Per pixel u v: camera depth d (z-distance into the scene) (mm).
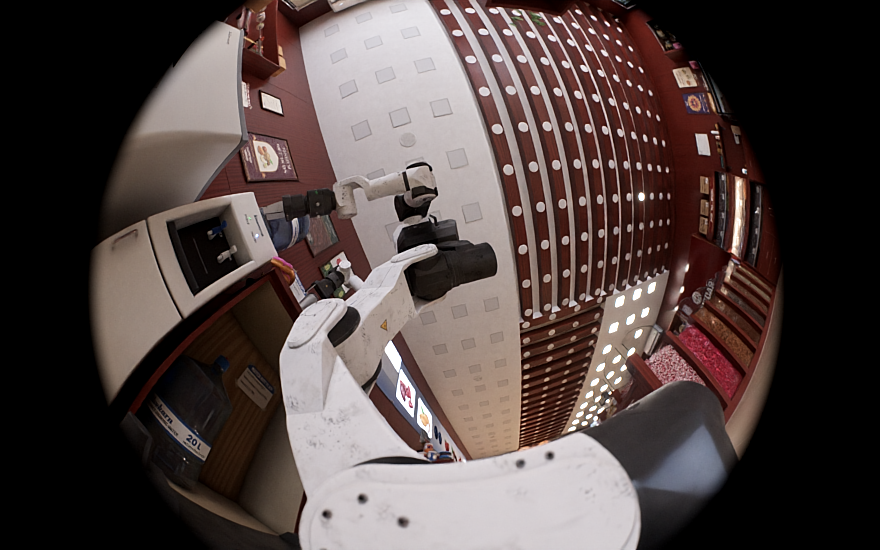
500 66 1409
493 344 3304
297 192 1350
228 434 416
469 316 3027
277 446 541
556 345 3387
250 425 553
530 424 5028
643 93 1064
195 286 299
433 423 3308
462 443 5330
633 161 1827
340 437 154
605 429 104
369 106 1690
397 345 2846
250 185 844
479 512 59
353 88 1539
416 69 1468
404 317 501
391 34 1137
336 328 306
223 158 333
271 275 604
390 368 2385
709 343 555
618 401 1033
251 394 636
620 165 1918
